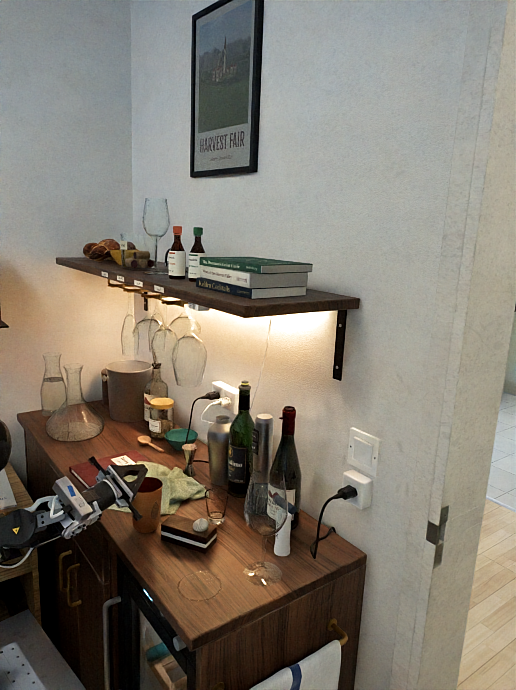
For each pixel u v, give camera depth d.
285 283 1.108
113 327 2.141
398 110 1.039
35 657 1.383
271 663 1.083
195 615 0.995
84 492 1.062
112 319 2.132
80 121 1.905
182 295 1.168
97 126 1.944
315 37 1.199
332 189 1.203
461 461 1.046
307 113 1.244
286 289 1.120
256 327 1.495
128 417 1.914
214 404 1.558
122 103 1.980
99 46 1.891
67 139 1.892
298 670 1.047
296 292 1.139
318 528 1.156
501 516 3.087
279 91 1.316
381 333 1.130
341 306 1.132
